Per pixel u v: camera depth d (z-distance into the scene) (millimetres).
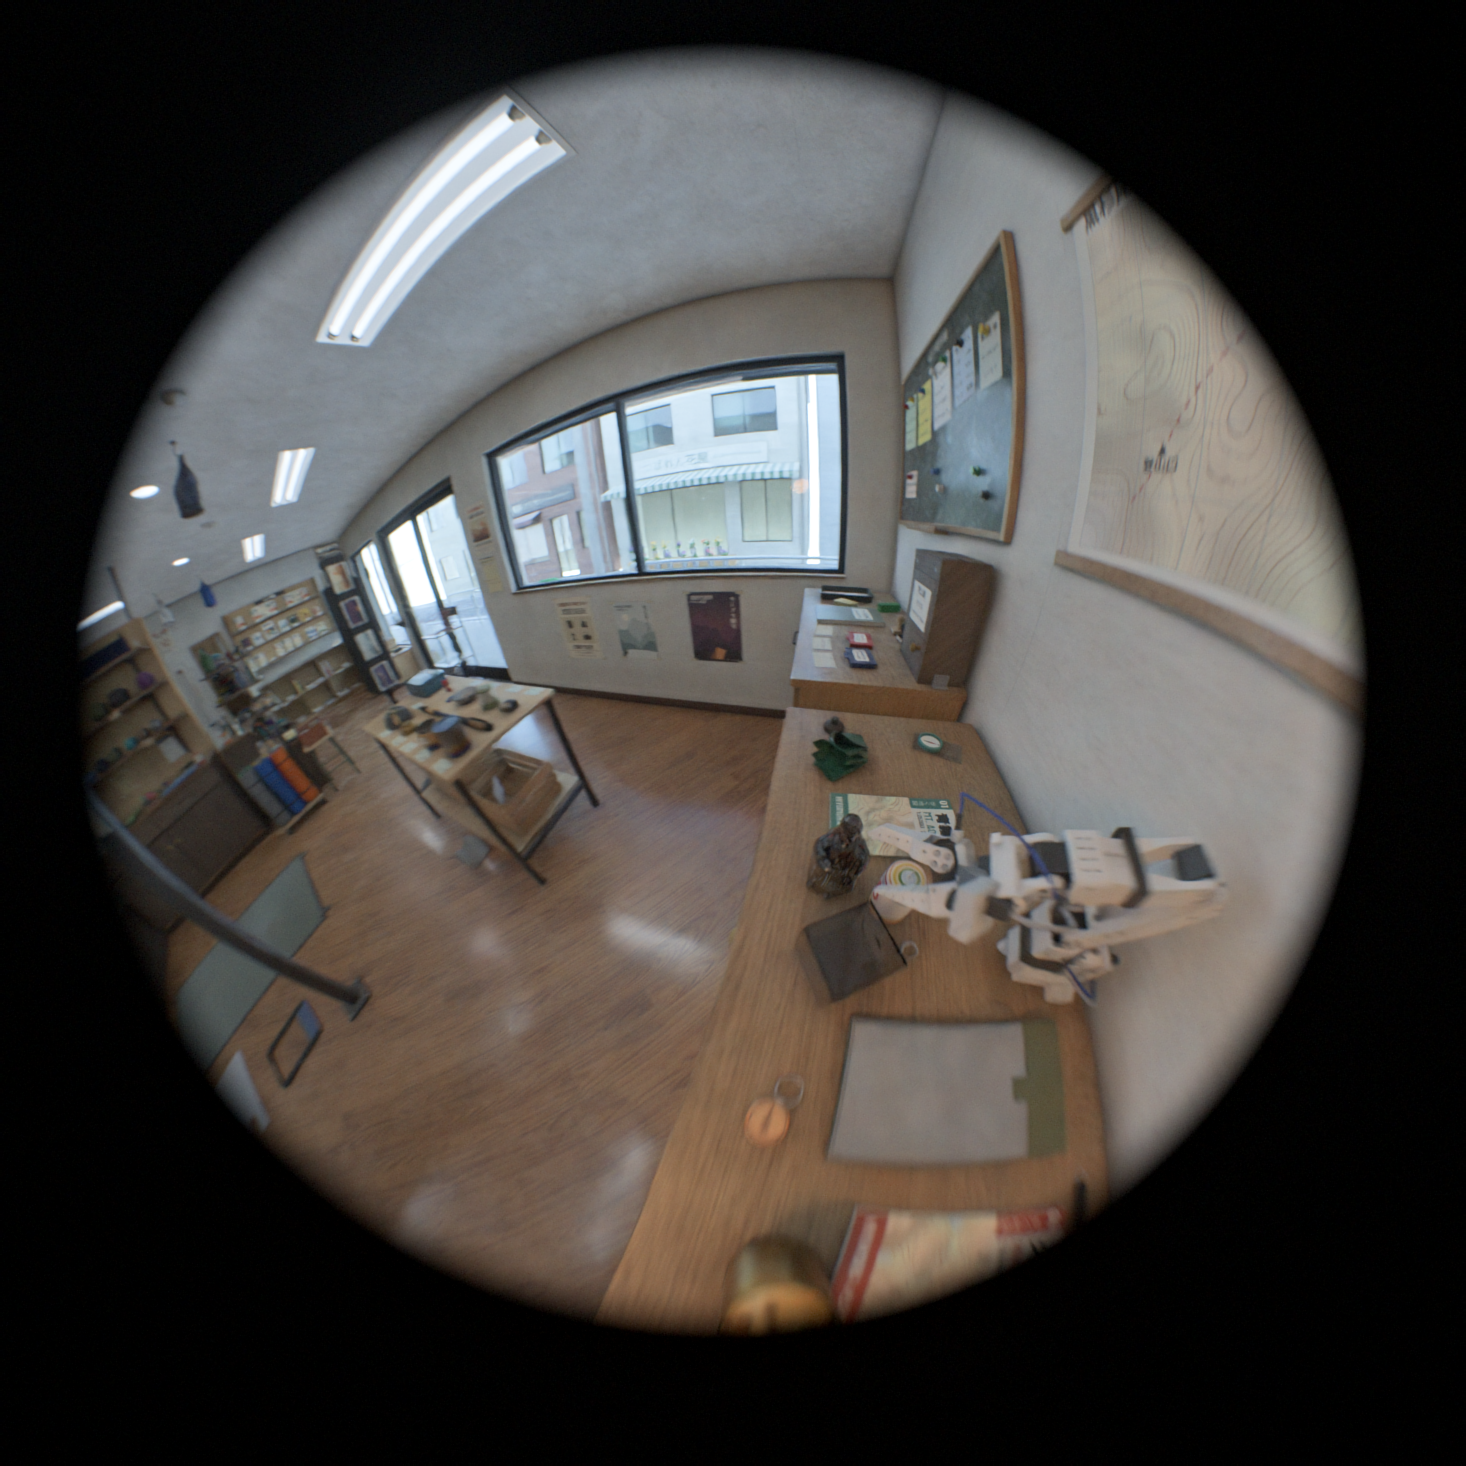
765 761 1740
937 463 709
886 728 605
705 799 1535
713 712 2199
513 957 829
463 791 792
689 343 1031
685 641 1981
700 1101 153
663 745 1925
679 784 1635
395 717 963
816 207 342
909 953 254
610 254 527
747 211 383
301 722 2388
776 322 894
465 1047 502
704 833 1358
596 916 1015
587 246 463
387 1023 462
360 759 1850
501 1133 300
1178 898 64
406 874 1050
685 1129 130
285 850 925
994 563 508
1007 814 377
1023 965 172
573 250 464
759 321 906
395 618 2905
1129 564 182
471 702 1129
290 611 2172
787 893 346
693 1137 123
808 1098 148
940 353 502
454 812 1200
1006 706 471
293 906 663
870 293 699
